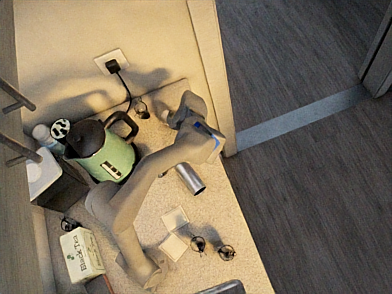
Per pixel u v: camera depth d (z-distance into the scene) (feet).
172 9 2.860
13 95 1.459
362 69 6.289
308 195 5.865
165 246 3.026
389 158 5.834
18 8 2.345
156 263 2.861
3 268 1.144
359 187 5.741
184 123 2.688
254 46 7.390
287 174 6.092
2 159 1.401
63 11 2.507
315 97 6.605
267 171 6.189
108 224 1.663
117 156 3.034
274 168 6.186
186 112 2.783
